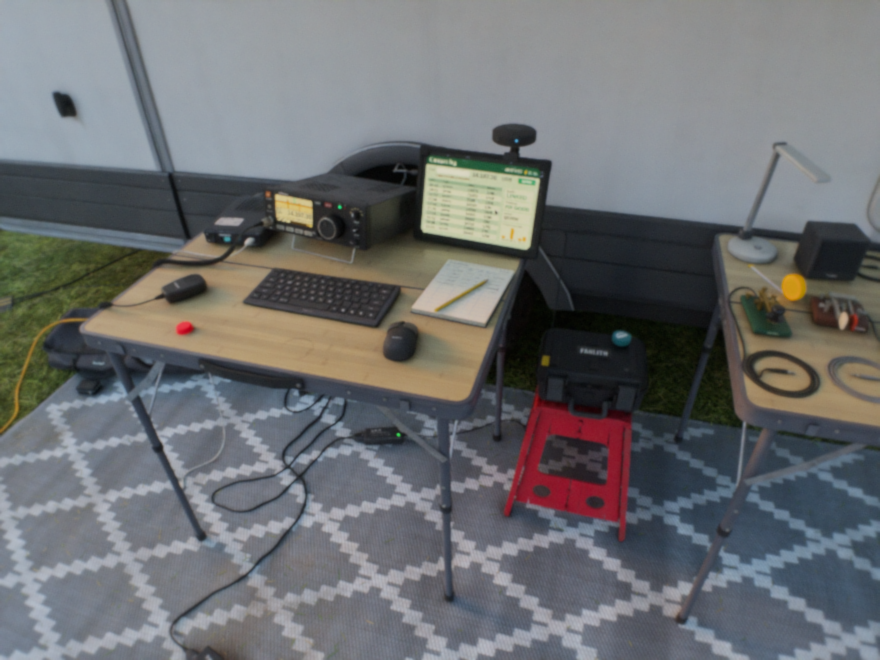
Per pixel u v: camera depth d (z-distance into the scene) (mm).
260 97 1555
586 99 1324
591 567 1428
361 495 1624
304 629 1318
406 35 1353
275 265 1286
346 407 1908
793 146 1252
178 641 1297
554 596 1371
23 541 1509
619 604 1348
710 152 1312
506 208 1258
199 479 1677
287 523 1553
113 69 1618
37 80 1716
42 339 2255
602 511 1461
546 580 1404
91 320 1132
